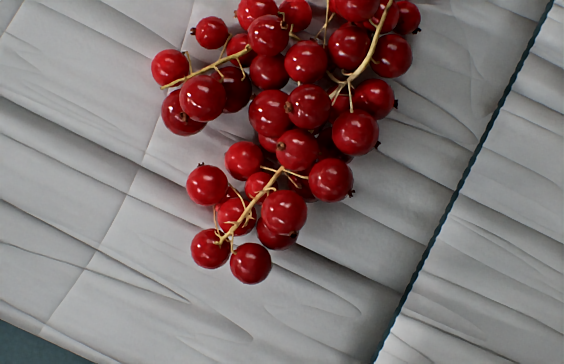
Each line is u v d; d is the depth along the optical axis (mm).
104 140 270
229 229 257
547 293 276
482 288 276
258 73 257
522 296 276
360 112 251
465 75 271
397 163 273
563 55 271
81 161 271
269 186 257
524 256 275
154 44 268
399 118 272
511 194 274
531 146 273
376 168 273
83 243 272
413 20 262
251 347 276
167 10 268
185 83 251
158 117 270
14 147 270
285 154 249
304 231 273
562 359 278
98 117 270
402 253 275
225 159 265
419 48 270
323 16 269
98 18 268
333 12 263
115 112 270
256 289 274
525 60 271
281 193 247
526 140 273
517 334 277
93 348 275
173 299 274
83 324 274
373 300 275
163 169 271
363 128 248
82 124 270
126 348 275
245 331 275
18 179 271
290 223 246
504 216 274
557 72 272
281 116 252
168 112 259
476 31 270
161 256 273
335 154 261
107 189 271
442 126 272
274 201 246
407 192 273
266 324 275
